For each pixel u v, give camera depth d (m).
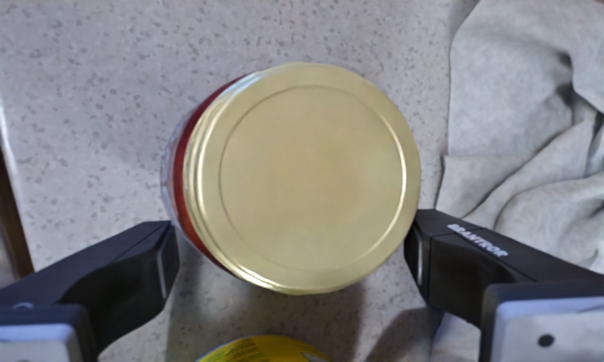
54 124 0.176
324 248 0.136
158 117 0.188
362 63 0.218
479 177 0.228
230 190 0.127
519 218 0.207
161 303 0.144
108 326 0.131
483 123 0.238
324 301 0.212
